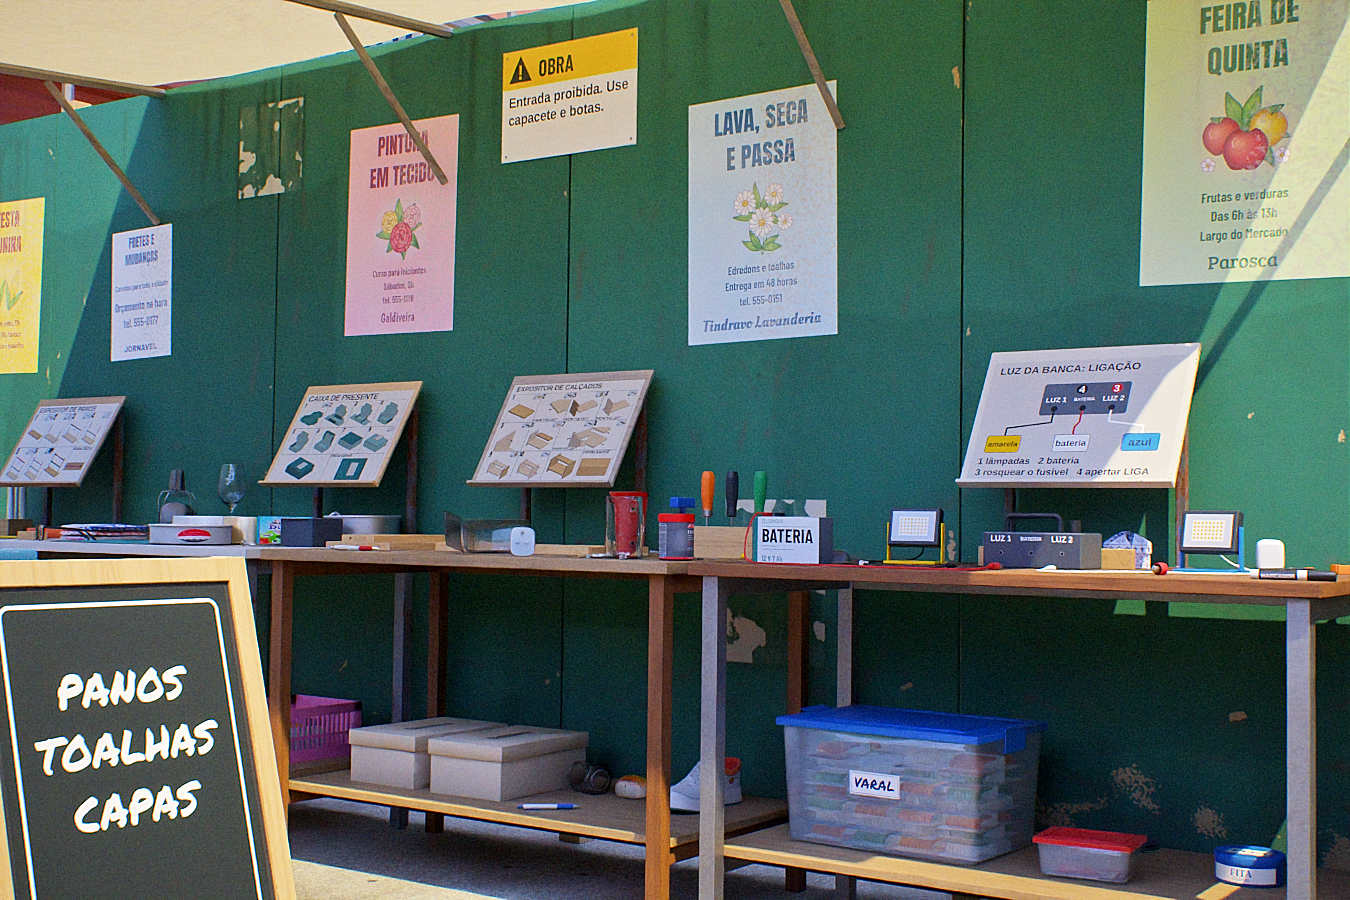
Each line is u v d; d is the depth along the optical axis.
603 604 4.197
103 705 2.316
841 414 3.825
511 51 4.451
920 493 3.701
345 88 4.813
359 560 3.776
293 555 3.902
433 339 4.572
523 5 4.340
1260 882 2.944
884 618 3.739
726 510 3.994
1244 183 3.317
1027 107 3.592
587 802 3.735
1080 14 3.531
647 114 4.181
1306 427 3.230
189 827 2.376
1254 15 3.320
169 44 4.580
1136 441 3.251
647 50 4.189
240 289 5.040
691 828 3.438
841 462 3.819
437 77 4.604
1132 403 3.306
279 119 4.970
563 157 4.332
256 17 4.376
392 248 4.676
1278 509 3.254
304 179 4.897
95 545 4.334
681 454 4.078
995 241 3.622
